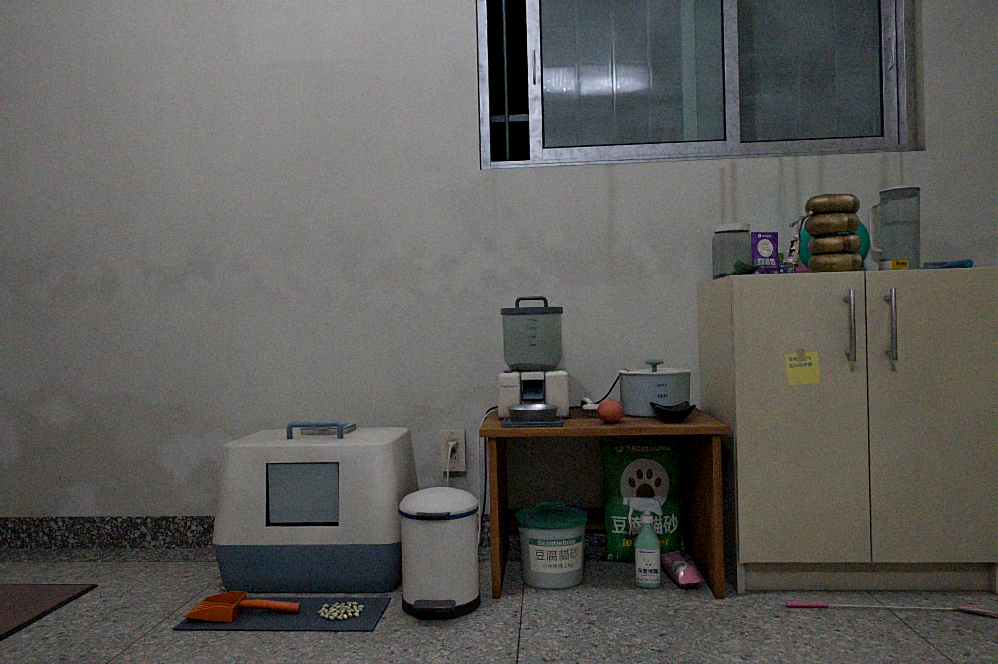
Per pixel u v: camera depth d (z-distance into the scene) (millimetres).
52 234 2392
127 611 1826
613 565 2083
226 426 2352
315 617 1742
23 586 2012
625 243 2252
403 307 2306
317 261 2326
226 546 1915
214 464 2356
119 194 2374
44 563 2237
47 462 2399
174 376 2364
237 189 2344
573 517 1928
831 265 1835
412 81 2299
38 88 2392
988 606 1719
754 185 2222
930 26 2180
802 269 2153
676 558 1955
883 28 2281
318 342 2328
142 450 2374
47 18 2388
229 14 2342
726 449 1917
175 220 2360
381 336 2312
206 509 2359
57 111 2388
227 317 2350
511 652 1539
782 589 1854
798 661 1466
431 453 2302
